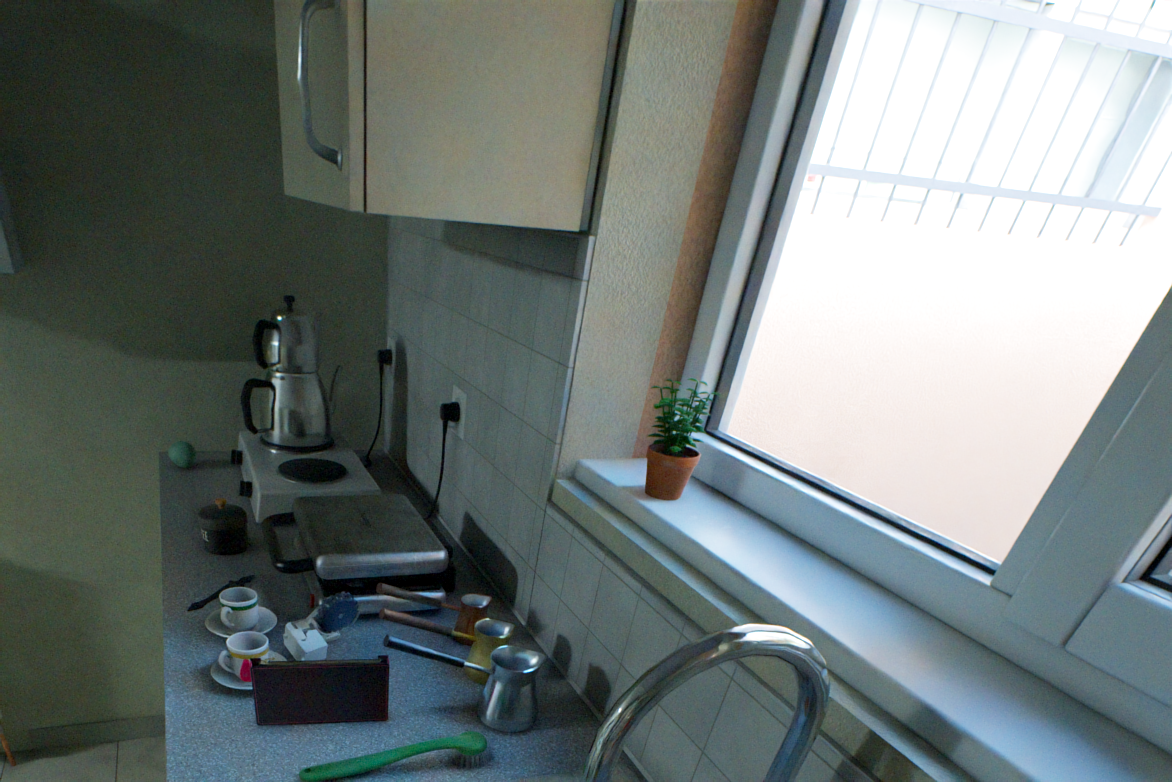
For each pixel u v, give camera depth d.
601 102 0.823
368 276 1.734
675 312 0.977
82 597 2.015
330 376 1.848
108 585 2.015
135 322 1.654
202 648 1.103
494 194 0.847
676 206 0.895
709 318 0.964
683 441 0.915
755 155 0.853
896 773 0.590
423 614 1.246
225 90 1.457
